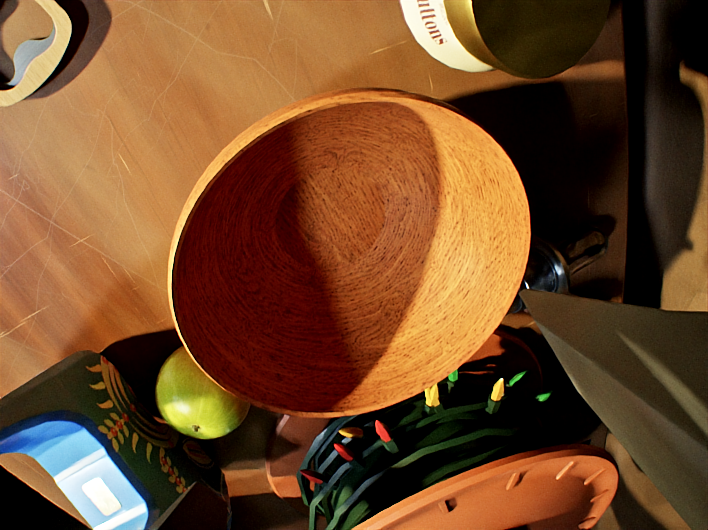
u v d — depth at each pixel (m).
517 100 0.189
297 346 0.194
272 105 0.167
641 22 0.268
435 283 0.197
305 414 0.178
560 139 0.205
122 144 0.159
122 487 0.172
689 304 0.294
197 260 0.155
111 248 0.179
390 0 0.156
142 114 0.156
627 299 0.441
